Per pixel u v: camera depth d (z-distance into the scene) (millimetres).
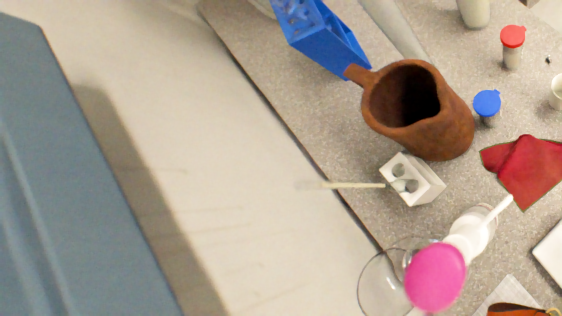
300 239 282
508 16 452
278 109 390
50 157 132
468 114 289
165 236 187
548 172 352
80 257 113
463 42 433
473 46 431
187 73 351
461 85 406
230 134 324
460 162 365
